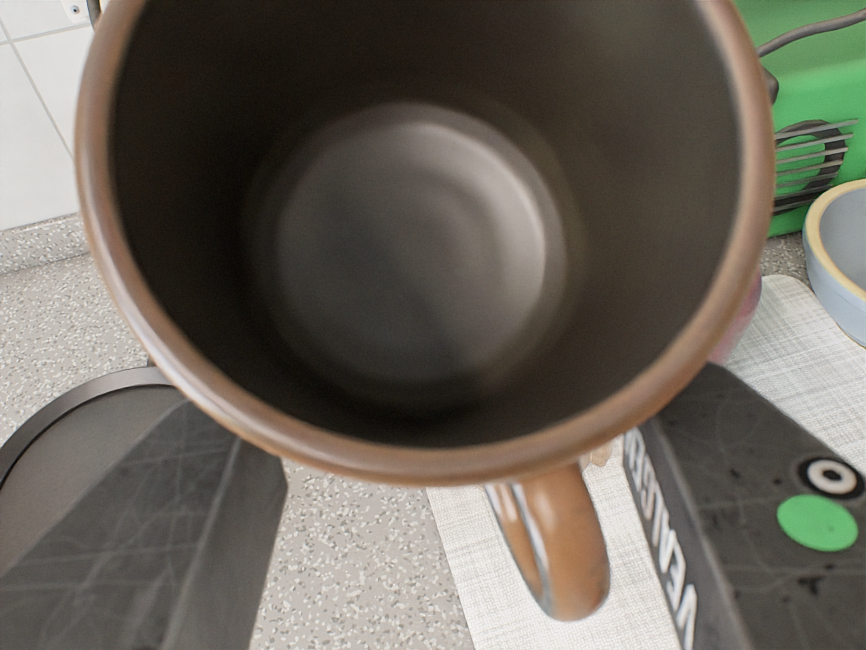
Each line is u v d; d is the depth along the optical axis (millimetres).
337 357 168
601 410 95
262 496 121
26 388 527
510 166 177
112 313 574
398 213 179
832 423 446
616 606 382
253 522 115
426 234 178
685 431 104
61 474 454
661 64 121
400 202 179
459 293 176
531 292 173
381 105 174
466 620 387
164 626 84
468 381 167
